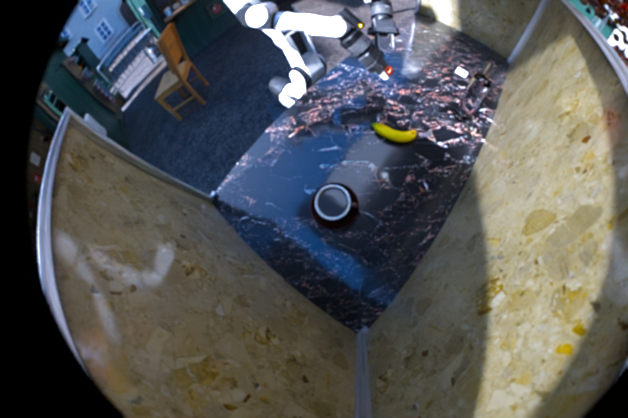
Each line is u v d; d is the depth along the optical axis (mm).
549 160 225
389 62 870
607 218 77
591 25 93
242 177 701
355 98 797
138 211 232
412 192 671
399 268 596
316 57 917
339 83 827
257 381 152
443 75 845
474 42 967
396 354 285
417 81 828
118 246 135
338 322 539
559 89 245
